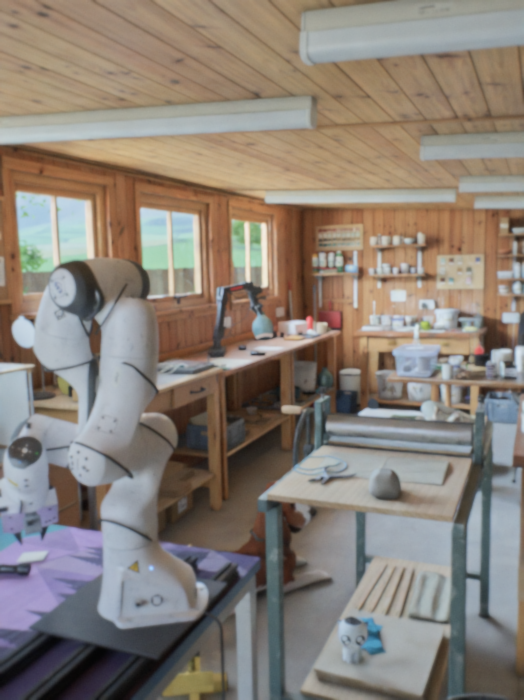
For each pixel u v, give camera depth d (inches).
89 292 47.66
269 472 191.51
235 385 218.84
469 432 87.13
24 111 96.84
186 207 195.15
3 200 126.15
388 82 75.09
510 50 62.38
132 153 136.60
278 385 265.18
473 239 259.93
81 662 46.59
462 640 70.47
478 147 104.29
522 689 92.12
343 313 284.21
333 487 76.66
